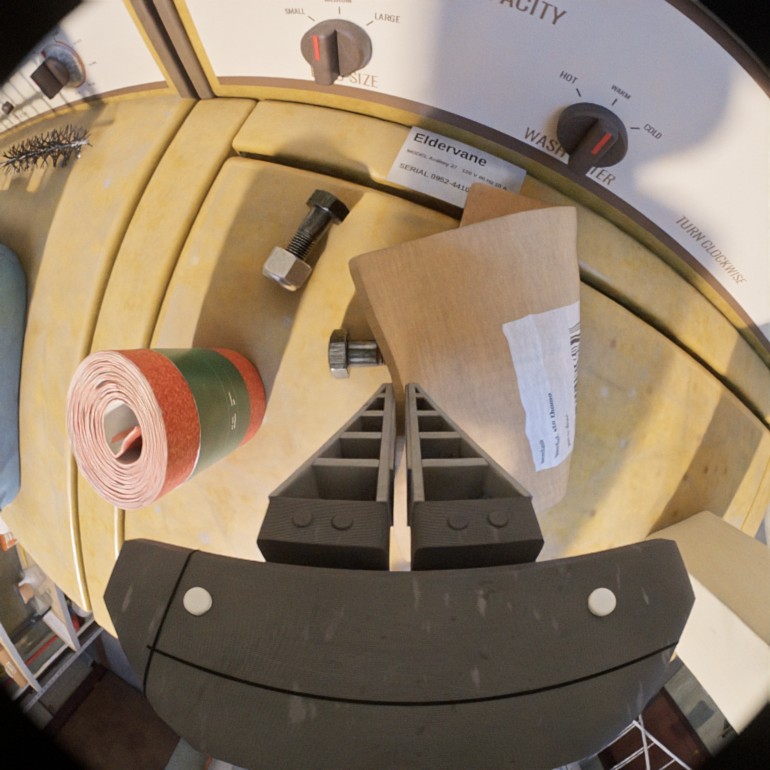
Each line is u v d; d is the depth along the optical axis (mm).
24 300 176
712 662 81
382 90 147
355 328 181
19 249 177
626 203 154
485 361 150
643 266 175
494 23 81
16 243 176
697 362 181
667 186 122
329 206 152
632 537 192
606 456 186
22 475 201
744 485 188
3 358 159
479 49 100
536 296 141
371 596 50
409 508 93
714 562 129
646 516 190
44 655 667
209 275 179
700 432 184
